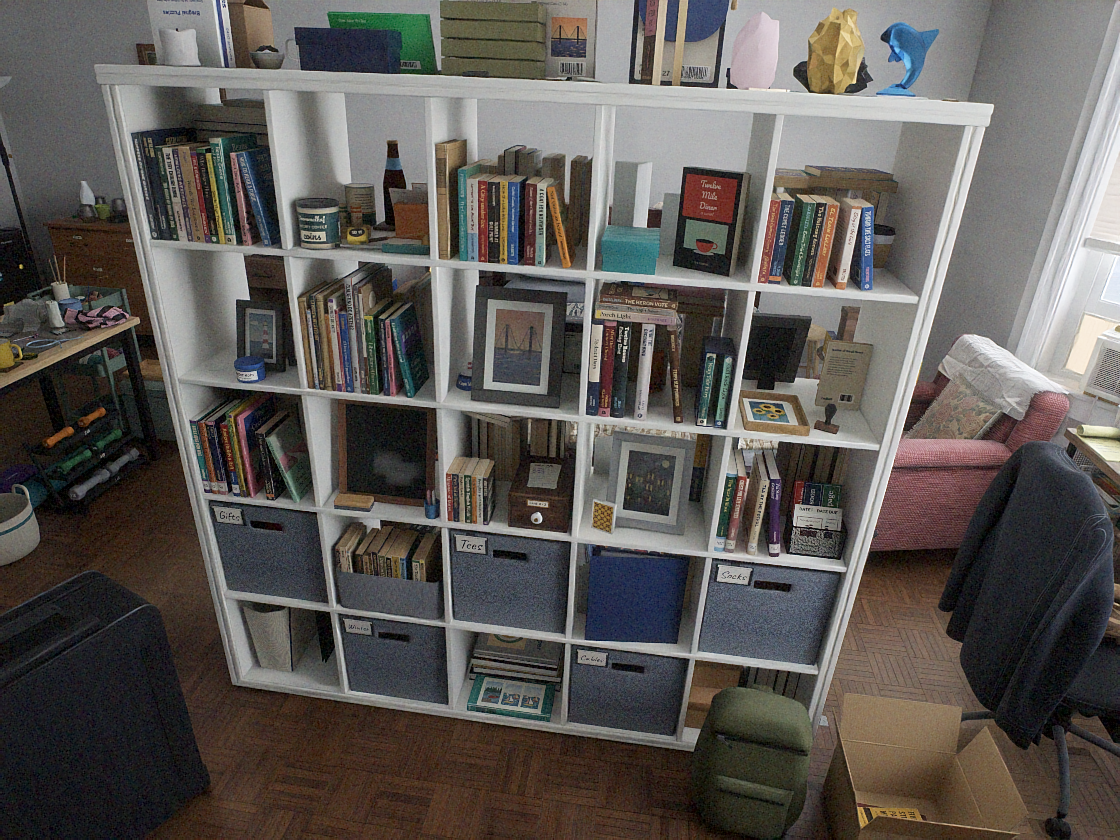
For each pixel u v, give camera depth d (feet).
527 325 5.555
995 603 6.426
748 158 5.642
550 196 4.883
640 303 5.140
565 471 6.346
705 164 14.052
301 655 7.730
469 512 6.116
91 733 5.173
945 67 12.772
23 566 9.065
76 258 15.139
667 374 6.410
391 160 5.867
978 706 7.631
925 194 4.866
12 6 14.507
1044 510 5.837
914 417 11.112
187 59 4.928
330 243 5.317
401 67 5.269
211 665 7.723
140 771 5.641
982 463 9.062
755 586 6.304
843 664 8.132
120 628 5.178
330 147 5.788
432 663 6.996
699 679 7.058
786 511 6.431
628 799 6.492
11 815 4.767
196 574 9.090
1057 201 9.772
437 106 4.828
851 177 5.275
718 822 6.035
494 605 6.569
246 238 5.315
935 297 4.783
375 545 6.566
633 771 6.761
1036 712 5.841
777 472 5.689
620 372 5.372
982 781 5.871
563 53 5.307
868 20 12.627
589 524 6.231
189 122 5.732
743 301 5.157
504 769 6.724
